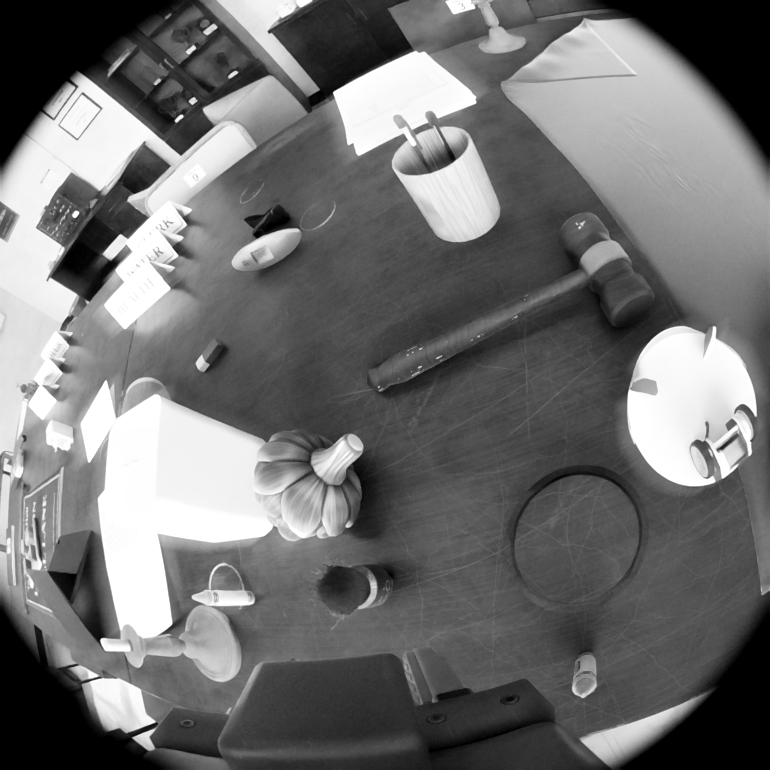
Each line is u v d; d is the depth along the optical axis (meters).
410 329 0.404
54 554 0.620
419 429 0.361
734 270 0.257
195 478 0.318
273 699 0.052
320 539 0.367
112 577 0.514
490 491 0.313
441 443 0.347
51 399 0.957
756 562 0.179
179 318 0.646
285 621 0.350
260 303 0.537
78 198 2.336
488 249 0.395
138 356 0.688
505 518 0.299
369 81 0.661
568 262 0.348
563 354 0.322
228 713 0.076
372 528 0.347
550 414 0.311
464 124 0.492
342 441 0.306
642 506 0.240
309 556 0.365
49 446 0.889
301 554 0.370
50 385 0.956
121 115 2.054
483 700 0.073
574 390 0.308
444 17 0.771
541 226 0.375
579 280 0.307
